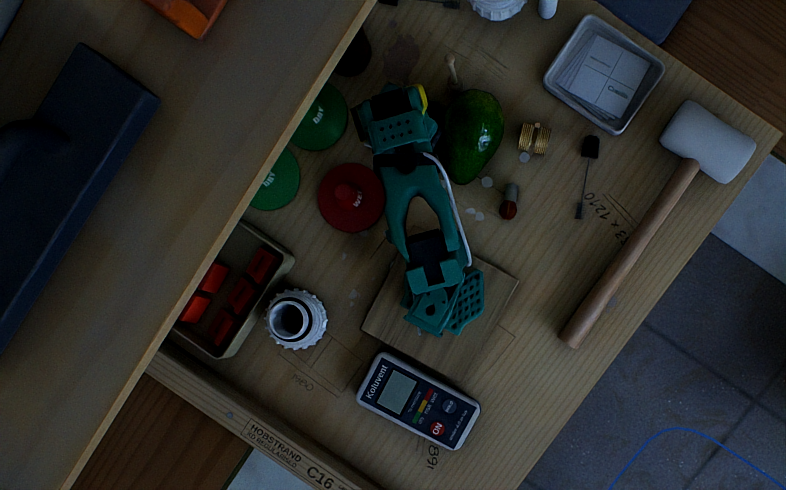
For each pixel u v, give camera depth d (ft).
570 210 2.755
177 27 1.602
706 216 2.716
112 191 1.663
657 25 4.788
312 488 2.917
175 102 1.624
